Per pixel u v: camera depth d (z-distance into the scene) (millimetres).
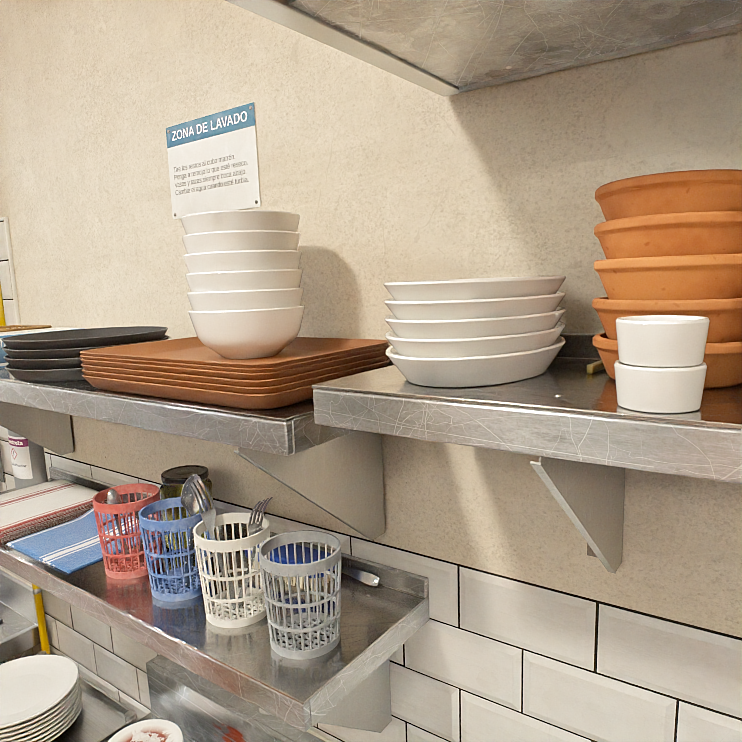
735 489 676
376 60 657
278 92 977
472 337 556
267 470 748
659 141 669
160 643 872
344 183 928
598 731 807
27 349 985
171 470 1143
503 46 640
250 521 854
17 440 1458
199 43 1066
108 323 1363
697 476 423
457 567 907
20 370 986
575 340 737
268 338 844
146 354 977
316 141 947
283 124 981
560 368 668
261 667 774
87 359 876
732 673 698
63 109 1347
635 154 686
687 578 720
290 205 997
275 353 892
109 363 841
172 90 1125
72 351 974
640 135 679
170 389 770
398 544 970
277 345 867
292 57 950
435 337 559
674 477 712
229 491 1199
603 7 550
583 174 722
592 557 785
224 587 947
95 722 1429
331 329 985
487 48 644
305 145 961
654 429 435
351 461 886
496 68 708
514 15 563
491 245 804
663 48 653
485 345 552
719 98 630
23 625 1785
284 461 771
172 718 1349
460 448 877
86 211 1351
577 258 741
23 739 1301
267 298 827
